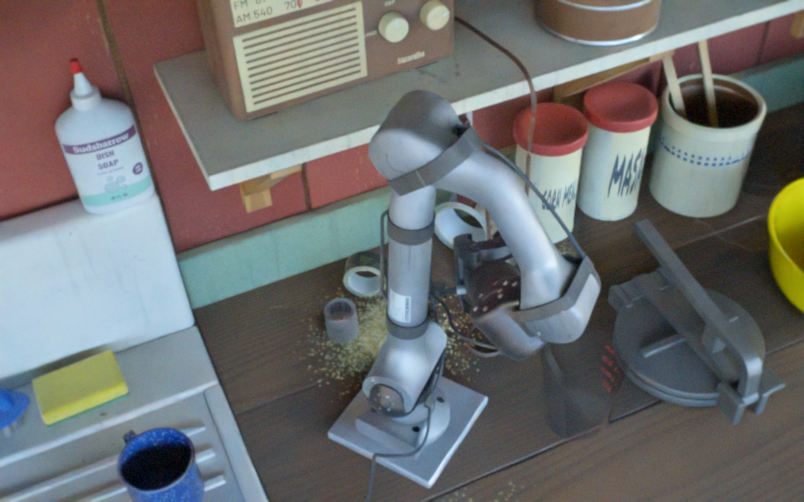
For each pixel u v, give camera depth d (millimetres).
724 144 1381
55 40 1058
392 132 853
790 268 1241
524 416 1228
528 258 912
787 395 1237
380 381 1101
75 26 1058
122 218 1175
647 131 1392
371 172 1389
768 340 1304
